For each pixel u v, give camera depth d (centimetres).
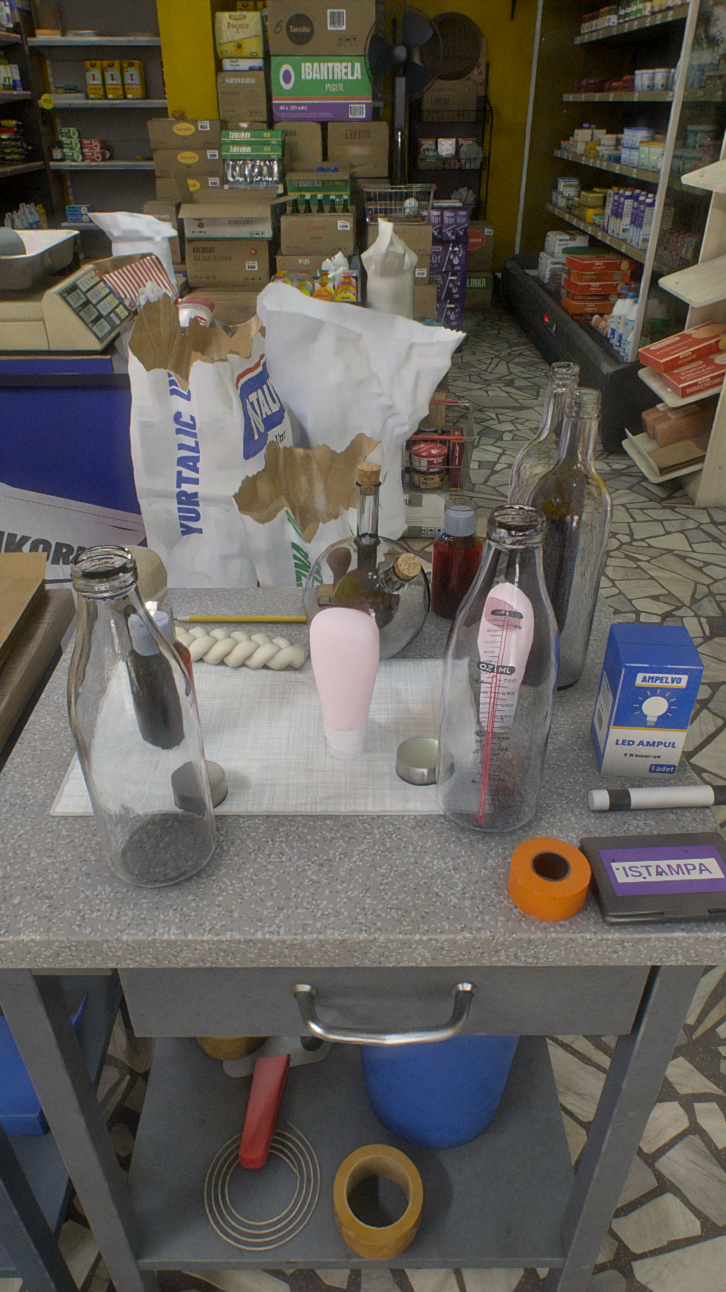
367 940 57.7
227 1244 96.1
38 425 185.6
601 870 60.4
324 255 434.8
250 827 66.2
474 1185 101.3
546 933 57.7
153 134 474.8
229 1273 110.8
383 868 62.6
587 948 58.3
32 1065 71.7
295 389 224.1
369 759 72.8
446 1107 97.6
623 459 361.0
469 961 59.1
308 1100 110.0
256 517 126.1
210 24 490.5
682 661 65.0
